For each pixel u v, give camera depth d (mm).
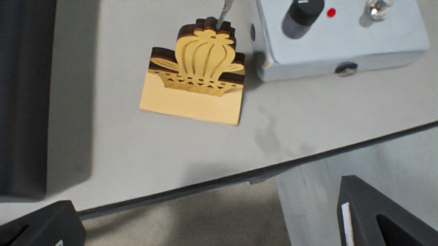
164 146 264
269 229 1171
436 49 301
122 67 271
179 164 262
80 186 253
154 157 261
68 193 251
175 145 264
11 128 191
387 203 112
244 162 267
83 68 268
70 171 254
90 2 279
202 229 1152
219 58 208
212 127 269
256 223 1171
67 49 270
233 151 267
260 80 279
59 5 276
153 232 1137
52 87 264
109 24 277
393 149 562
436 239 100
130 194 255
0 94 189
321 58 249
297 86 281
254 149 269
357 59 257
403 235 105
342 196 123
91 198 252
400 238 107
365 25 257
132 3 282
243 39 284
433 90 293
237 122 265
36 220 110
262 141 271
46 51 249
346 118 280
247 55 282
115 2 280
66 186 252
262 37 251
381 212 110
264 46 250
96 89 267
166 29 280
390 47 256
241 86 243
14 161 191
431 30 304
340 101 282
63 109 262
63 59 268
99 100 265
